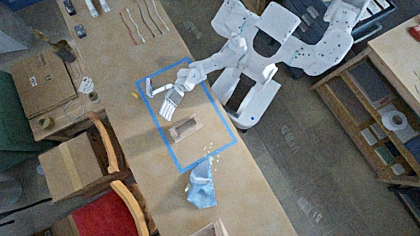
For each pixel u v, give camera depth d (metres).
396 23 1.661
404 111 1.601
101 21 1.342
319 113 2.081
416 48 1.311
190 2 2.420
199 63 1.036
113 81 1.234
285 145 1.994
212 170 1.106
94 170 1.221
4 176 1.898
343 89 1.958
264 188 1.084
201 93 1.218
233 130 1.163
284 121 2.056
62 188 1.193
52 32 2.298
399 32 1.341
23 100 1.618
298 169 1.937
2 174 1.903
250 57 0.955
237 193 1.076
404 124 1.519
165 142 1.142
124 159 1.369
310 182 1.907
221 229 0.884
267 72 1.059
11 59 2.207
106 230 1.265
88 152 1.248
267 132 2.026
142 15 1.357
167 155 1.124
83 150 1.251
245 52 1.089
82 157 1.240
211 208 1.056
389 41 1.322
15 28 2.054
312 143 2.002
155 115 1.181
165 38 1.313
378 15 1.351
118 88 1.222
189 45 2.270
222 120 1.177
